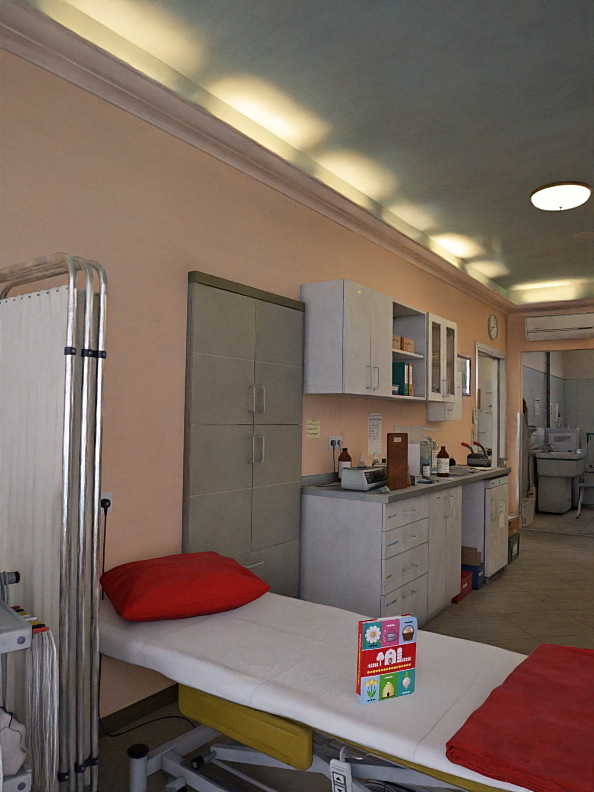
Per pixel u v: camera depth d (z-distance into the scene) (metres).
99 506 1.532
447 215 4.552
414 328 4.305
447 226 4.815
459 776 1.157
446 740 1.261
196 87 2.771
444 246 5.381
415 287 4.860
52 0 2.132
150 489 2.522
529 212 4.428
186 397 2.692
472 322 6.053
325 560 3.280
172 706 2.554
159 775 2.039
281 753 1.491
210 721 1.657
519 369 7.030
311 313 3.413
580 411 9.963
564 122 3.047
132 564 2.190
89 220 2.279
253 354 3.039
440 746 1.232
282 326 3.249
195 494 2.682
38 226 2.099
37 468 1.539
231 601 2.067
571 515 7.959
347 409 3.914
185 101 2.529
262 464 3.090
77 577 1.484
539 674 1.506
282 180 3.237
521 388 7.089
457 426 5.645
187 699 1.717
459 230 4.910
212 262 2.857
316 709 1.395
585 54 2.450
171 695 2.583
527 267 6.041
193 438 2.677
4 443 1.646
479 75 2.649
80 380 1.531
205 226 2.818
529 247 5.335
